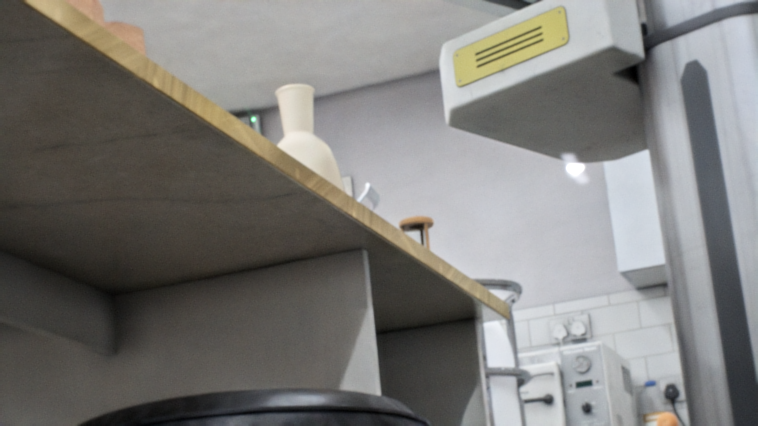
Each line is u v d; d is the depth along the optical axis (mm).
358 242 2051
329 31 5718
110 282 2120
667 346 5599
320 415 1327
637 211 5461
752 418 1708
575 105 1988
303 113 2126
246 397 1326
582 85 1925
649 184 5470
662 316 5631
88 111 1532
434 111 6133
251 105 6334
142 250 1993
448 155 6068
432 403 2504
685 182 1811
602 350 5149
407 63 6074
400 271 2207
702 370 1759
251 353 2094
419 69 6143
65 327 2044
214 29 5606
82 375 2171
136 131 1595
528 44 1896
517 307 5829
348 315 2060
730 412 1727
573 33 1856
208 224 1915
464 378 2496
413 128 6145
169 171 1720
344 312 2063
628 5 1871
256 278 2118
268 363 2082
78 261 2012
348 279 2073
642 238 5432
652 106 1864
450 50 1980
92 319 2114
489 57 1934
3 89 1460
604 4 1834
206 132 1617
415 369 2527
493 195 5967
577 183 5867
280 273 2108
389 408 1389
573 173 5882
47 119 1541
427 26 5759
